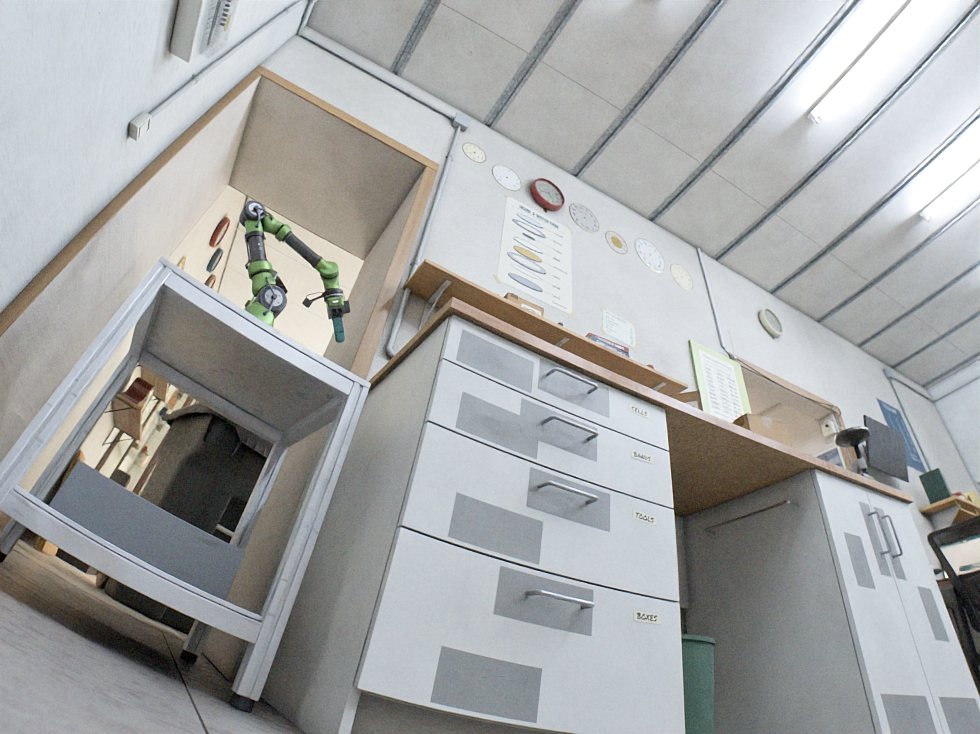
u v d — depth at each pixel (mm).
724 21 2353
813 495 1139
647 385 1887
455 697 532
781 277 3102
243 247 4305
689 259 3005
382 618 593
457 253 2156
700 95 2601
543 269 2319
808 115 2459
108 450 3085
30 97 931
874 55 2130
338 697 521
